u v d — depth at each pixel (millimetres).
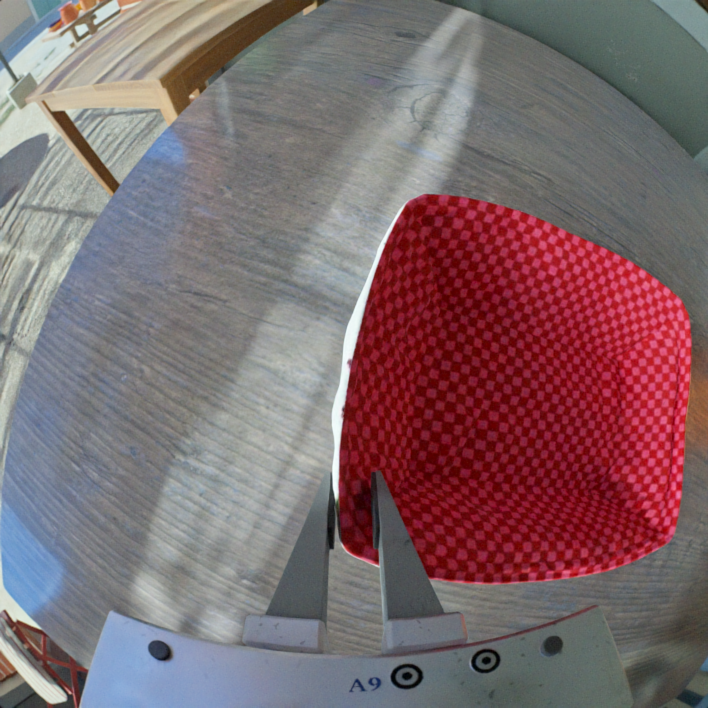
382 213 240
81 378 206
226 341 217
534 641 54
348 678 52
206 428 206
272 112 257
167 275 224
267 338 219
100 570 178
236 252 229
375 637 184
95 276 221
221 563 190
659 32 166
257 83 266
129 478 196
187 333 217
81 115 1157
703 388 234
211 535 193
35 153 1106
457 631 73
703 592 183
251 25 328
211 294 223
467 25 321
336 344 221
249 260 228
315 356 219
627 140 294
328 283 228
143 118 1139
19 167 1087
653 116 348
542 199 254
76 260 222
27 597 154
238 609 183
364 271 231
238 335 218
